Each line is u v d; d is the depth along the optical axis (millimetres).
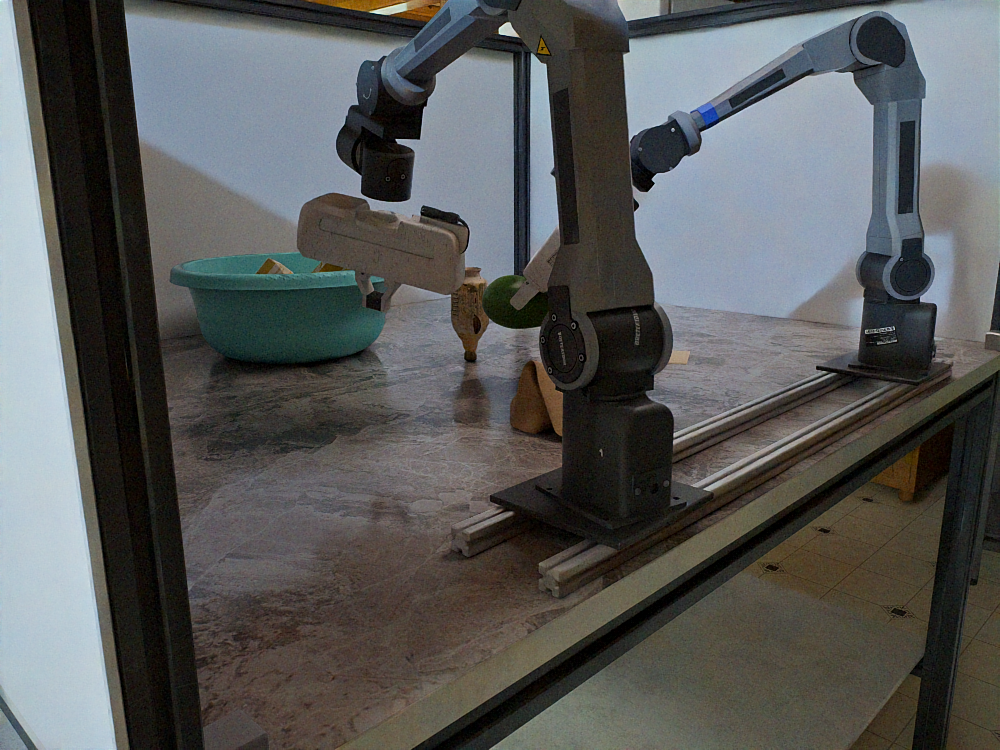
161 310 1392
